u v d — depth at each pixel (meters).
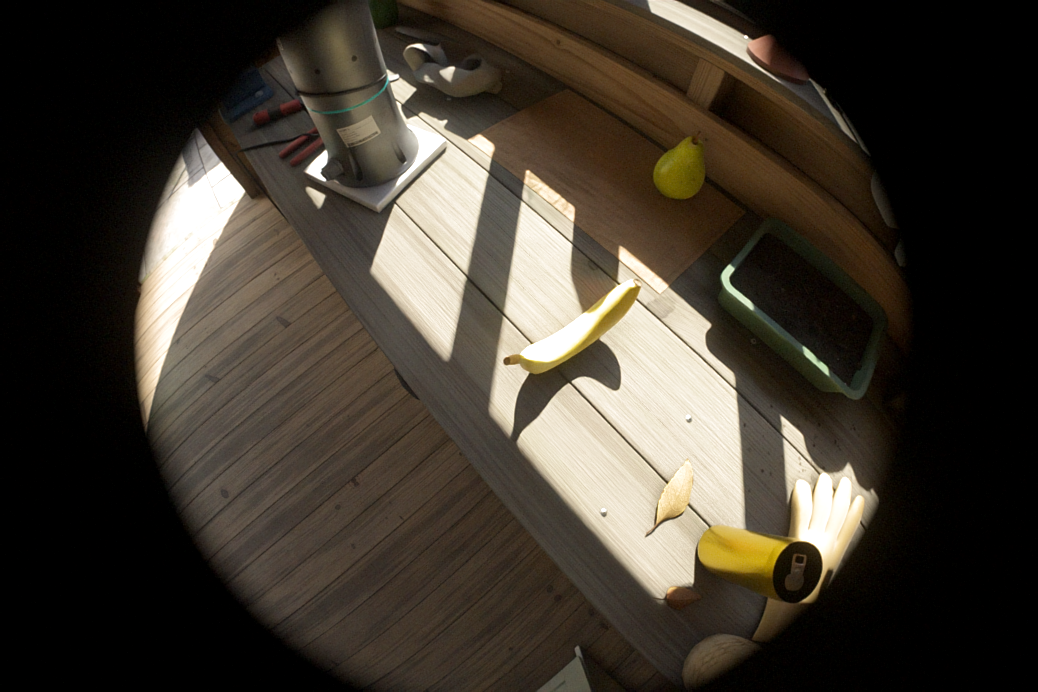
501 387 0.408
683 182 0.472
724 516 0.355
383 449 1.225
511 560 1.095
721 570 0.290
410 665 0.956
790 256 0.444
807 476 0.369
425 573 1.073
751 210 0.523
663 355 0.426
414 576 1.068
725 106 0.518
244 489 1.149
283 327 1.403
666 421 0.395
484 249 0.483
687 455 0.380
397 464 1.207
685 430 0.391
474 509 1.155
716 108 0.506
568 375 0.415
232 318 1.416
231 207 1.671
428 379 0.410
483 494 1.175
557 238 0.492
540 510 0.358
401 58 0.682
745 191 0.511
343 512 1.138
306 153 0.547
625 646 0.991
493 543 1.115
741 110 0.502
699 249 0.488
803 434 0.389
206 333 1.387
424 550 1.109
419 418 1.271
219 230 1.611
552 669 0.964
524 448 0.382
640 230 0.498
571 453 0.380
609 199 0.520
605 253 0.483
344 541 1.101
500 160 0.550
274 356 1.352
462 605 1.038
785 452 0.381
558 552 0.342
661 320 0.446
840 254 0.446
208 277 1.500
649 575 0.333
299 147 0.569
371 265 0.471
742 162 0.484
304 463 1.196
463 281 0.463
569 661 0.974
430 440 1.241
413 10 0.792
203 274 1.507
